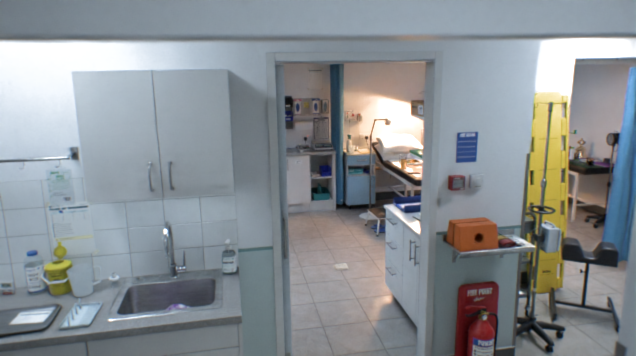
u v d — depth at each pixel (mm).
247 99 2563
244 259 2748
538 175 4115
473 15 634
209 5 568
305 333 3664
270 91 2568
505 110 2874
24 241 2493
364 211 6724
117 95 2151
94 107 2143
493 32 645
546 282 4231
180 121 2228
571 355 3349
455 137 2847
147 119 2198
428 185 2903
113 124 2174
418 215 3789
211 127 2261
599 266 4800
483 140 2887
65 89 2381
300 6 589
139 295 2542
